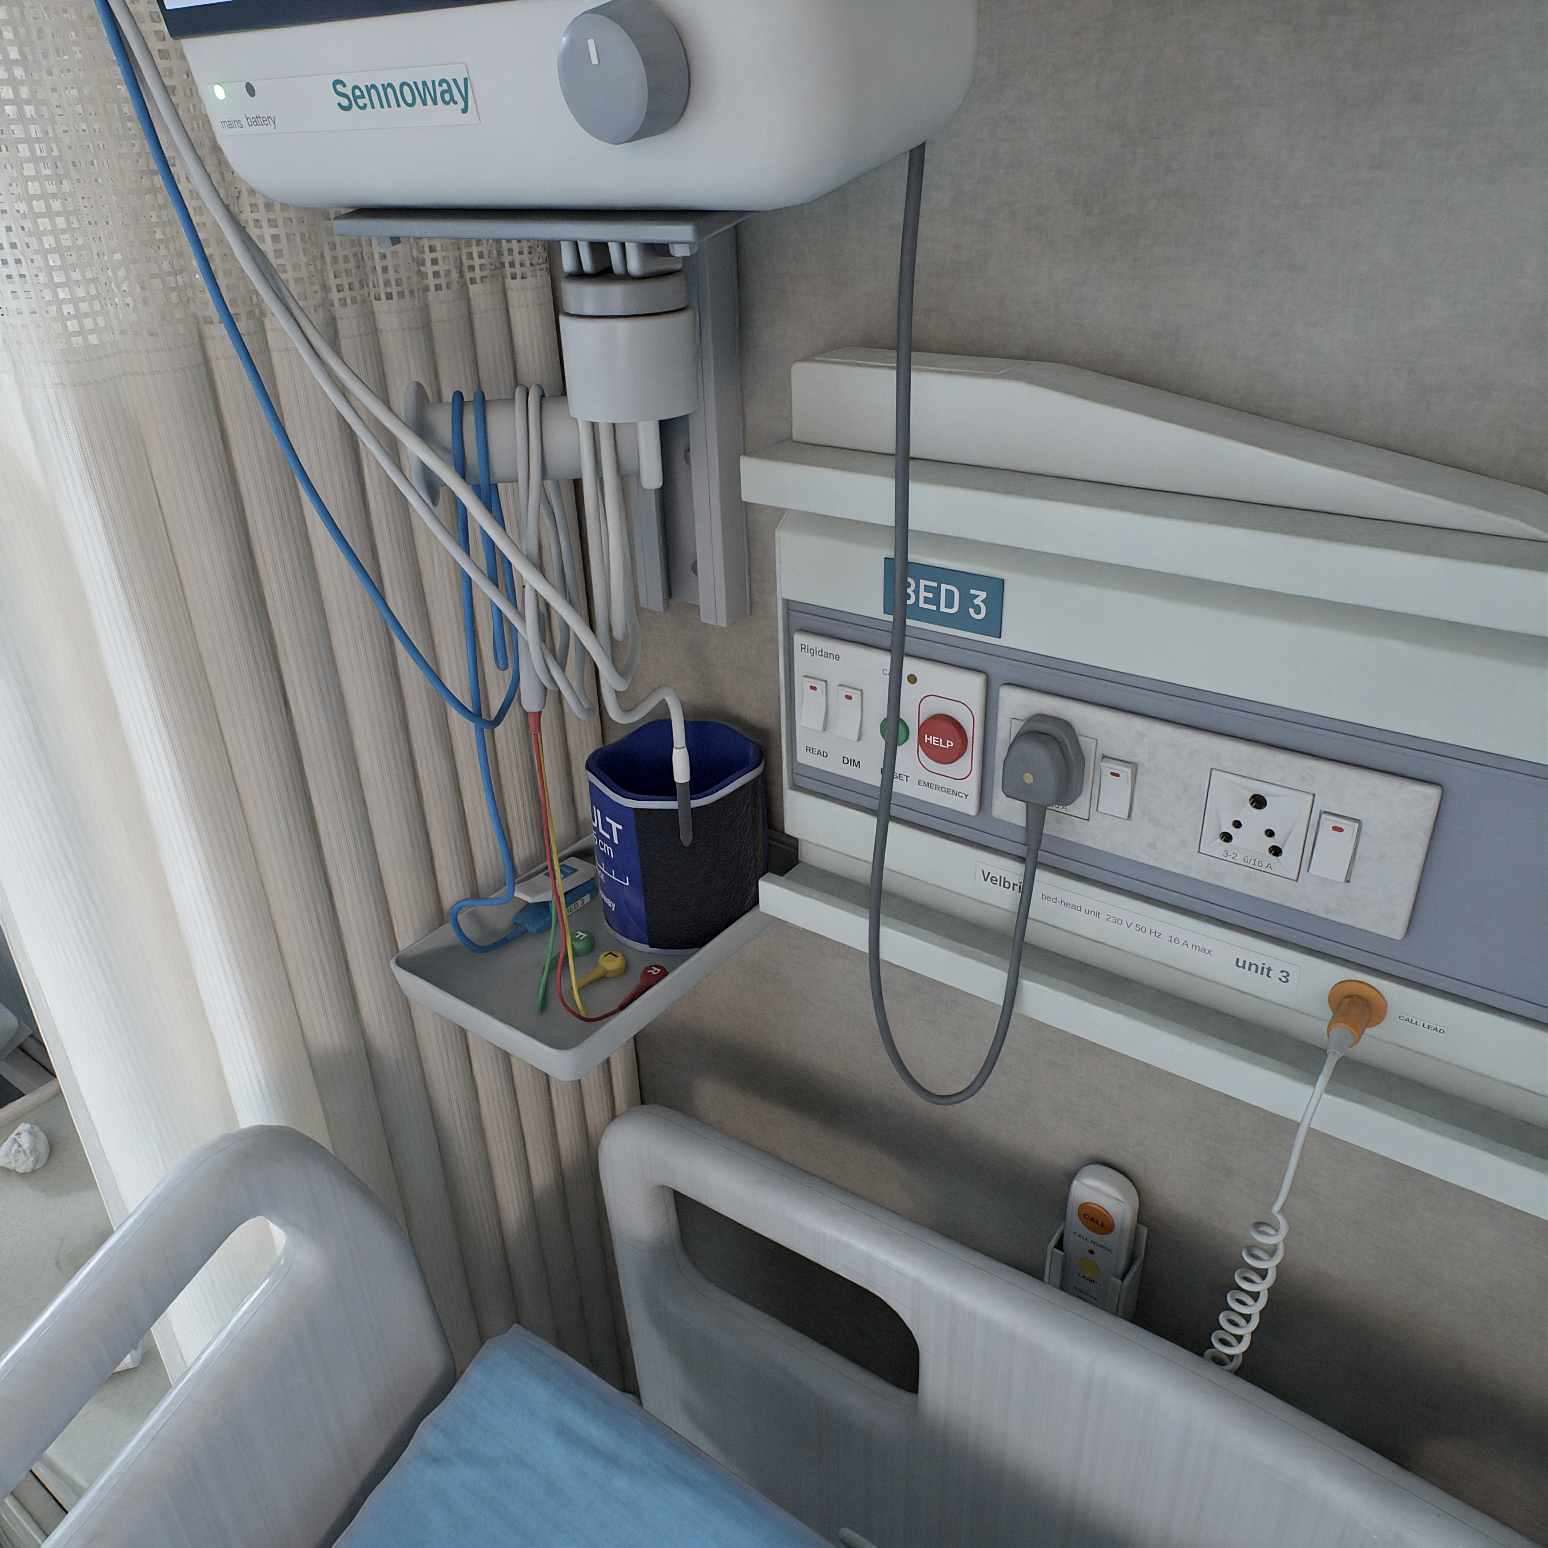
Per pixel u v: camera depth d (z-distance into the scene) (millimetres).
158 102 504
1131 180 596
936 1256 781
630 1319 1036
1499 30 492
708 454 784
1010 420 619
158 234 622
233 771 719
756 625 858
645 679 949
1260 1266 651
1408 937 602
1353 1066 653
